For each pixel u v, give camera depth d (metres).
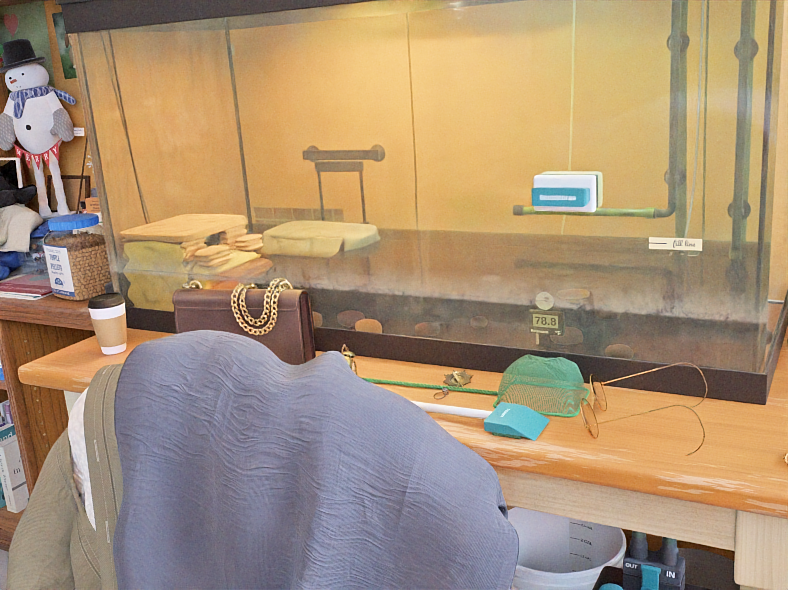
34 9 2.396
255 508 0.916
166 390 0.957
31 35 2.429
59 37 2.380
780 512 0.952
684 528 1.081
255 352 0.960
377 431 0.885
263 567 0.942
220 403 0.932
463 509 0.864
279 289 1.367
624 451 1.067
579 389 1.201
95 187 2.407
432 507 0.870
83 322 1.904
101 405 1.021
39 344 2.163
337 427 0.882
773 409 1.152
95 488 1.039
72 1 1.553
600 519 1.134
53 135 2.350
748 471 0.998
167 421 0.959
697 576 1.762
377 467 0.883
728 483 0.977
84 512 1.071
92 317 1.558
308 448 0.888
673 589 1.370
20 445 2.152
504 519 0.876
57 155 2.333
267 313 1.365
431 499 0.871
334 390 0.904
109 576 1.053
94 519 1.063
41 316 1.968
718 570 1.735
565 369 1.198
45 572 1.110
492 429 1.132
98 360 1.554
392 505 0.887
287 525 0.923
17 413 2.118
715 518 1.057
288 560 0.933
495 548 0.863
